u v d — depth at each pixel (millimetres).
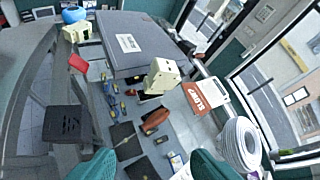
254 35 840
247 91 2763
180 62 323
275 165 829
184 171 180
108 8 1232
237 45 1041
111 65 209
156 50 291
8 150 74
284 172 671
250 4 752
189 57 387
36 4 595
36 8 596
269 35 709
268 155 862
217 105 311
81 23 237
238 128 223
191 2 1373
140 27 333
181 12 1587
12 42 132
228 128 242
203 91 316
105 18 295
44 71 913
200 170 62
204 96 306
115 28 281
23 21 598
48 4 699
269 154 861
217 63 1343
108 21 290
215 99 321
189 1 1387
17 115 113
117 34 268
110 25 281
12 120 98
